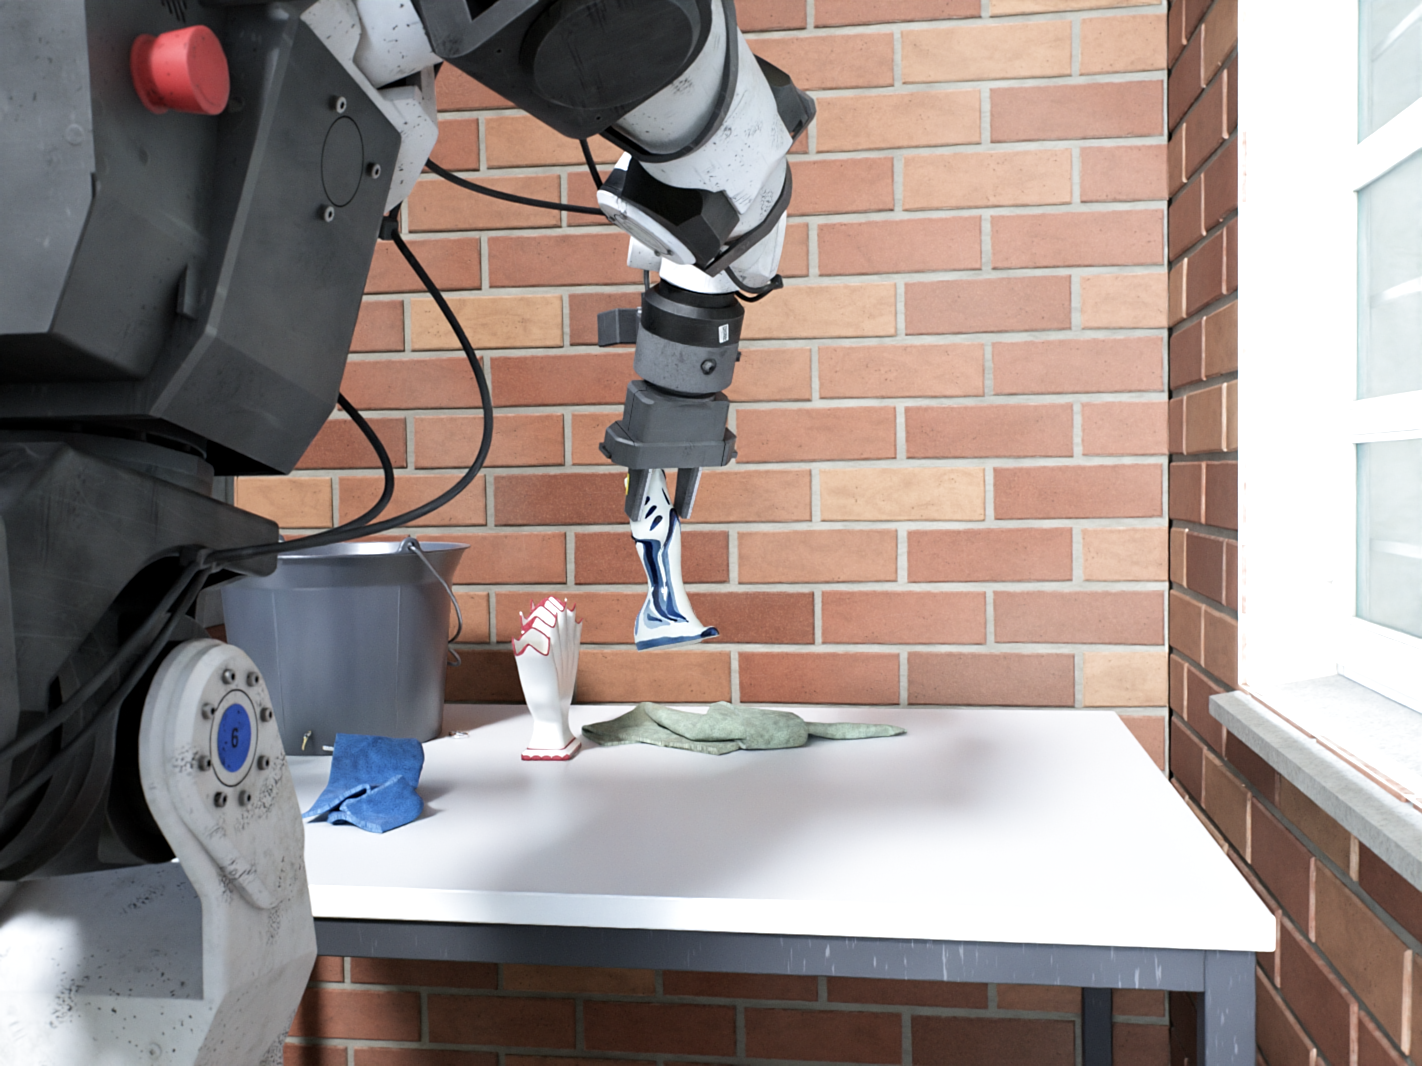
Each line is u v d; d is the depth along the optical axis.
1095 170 1.855
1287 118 1.420
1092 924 0.982
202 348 0.574
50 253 0.504
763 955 1.030
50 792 0.540
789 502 1.936
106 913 0.685
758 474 1.941
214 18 0.581
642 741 1.625
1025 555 1.890
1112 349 1.861
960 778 1.411
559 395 1.979
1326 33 1.411
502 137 1.976
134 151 0.522
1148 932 0.976
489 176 1.986
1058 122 1.860
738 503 1.947
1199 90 1.635
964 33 1.874
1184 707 1.766
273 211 0.602
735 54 0.760
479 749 1.602
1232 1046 0.980
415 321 2.007
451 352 2.005
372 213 0.692
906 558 1.919
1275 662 1.444
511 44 0.611
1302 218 1.422
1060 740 1.601
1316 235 1.420
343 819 1.266
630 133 0.792
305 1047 2.082
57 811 0.550
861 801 1.320
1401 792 0.963
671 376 1.190
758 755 1.543
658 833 1.214
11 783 0.519
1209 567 1.599
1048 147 1.867
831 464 1.929
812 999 1.961
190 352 0.568
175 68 0.516
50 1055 0.637
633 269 1.956
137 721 0.579
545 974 2.019
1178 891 1.024
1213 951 0.980
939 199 1.887
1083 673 1.887
